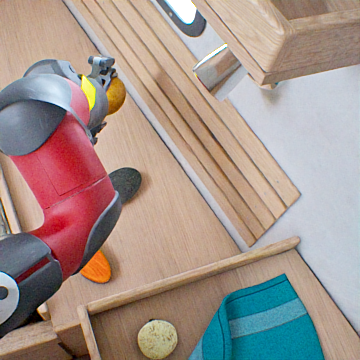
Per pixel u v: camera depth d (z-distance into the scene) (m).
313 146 0.618
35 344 0.921
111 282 0.933
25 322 0.965
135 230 0.978
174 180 1.030
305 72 0.382
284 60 0.355
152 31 0.836
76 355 1.415
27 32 1.119
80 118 0.578
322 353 0.726
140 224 0.984
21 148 0.525
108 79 0.774
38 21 1.135
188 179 1.035
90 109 0.630
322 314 0.754
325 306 0.760
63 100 0.543
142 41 0.894
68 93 0.564
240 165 0.799
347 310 0.748
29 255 0.478
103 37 1.042
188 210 1.009
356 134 0.539
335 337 0.743
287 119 0.638
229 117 0.751
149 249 0.968
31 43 1.109
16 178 0.985
